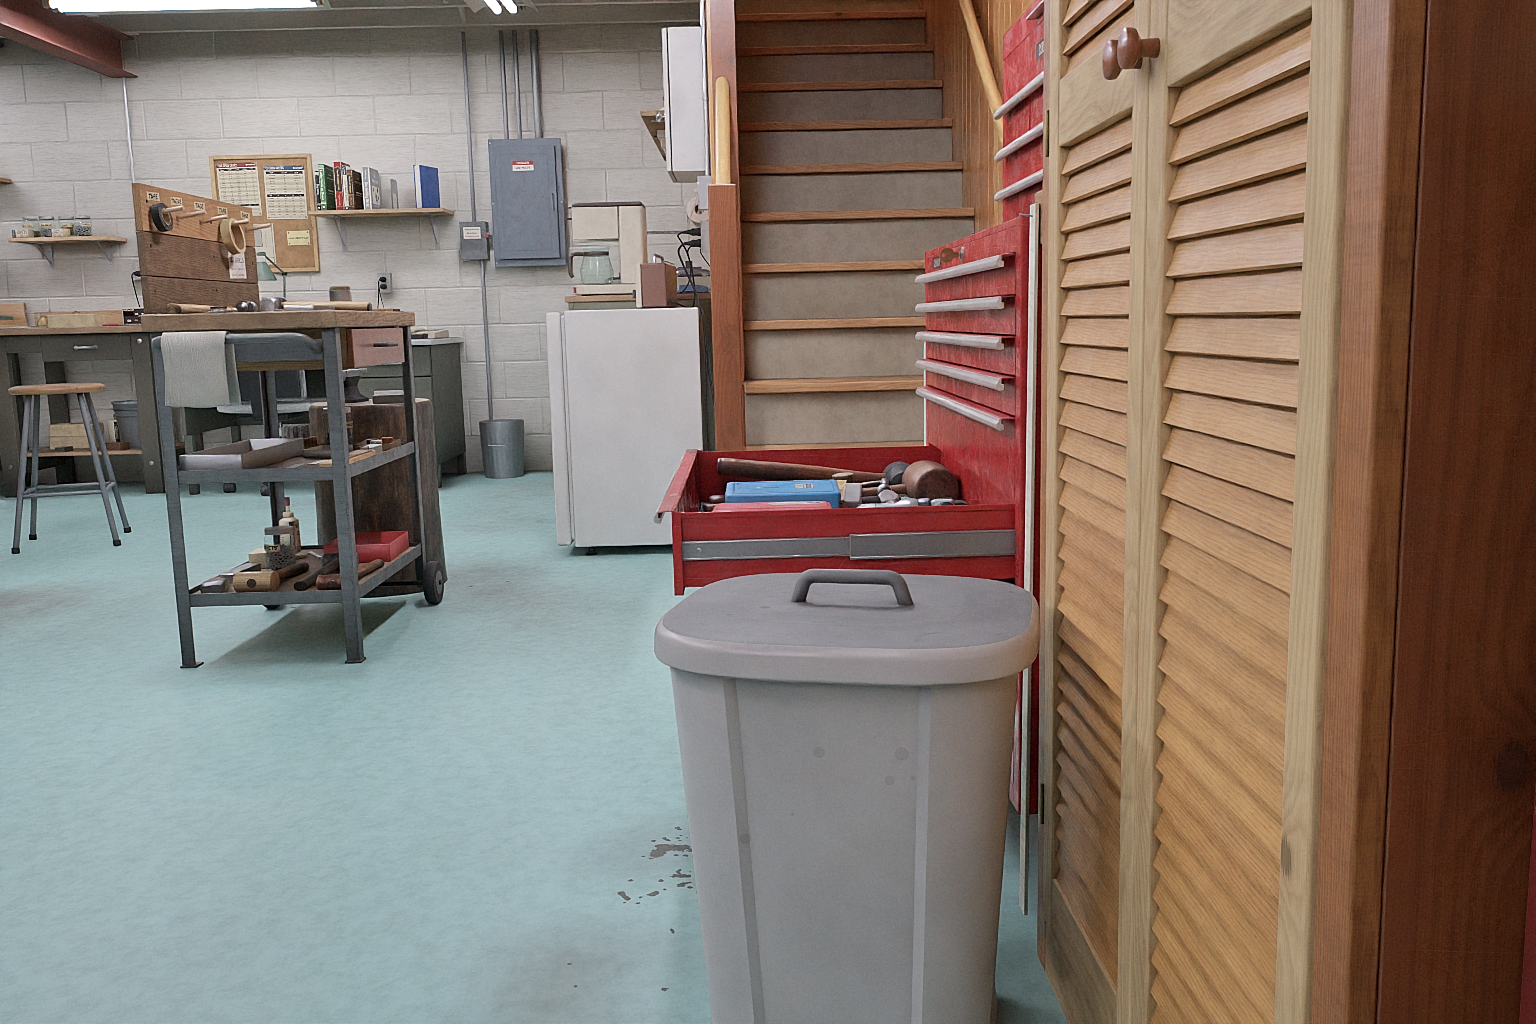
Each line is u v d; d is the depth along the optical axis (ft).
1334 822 2.445
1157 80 3.327
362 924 5.570
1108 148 3.852
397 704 8.817
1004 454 5.535
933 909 4.013
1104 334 3.972
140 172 21.797
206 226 10.517
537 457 22.673
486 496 19.484
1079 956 4.417
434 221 22.004
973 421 6.282
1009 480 5.443
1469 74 2.169
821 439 13.260
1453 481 2.274
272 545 10.778
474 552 14.678
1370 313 2.249
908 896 4.028
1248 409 2.873
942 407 7.282
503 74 21.521
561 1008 4.846
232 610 11.930
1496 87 2.173
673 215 22.093
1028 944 5.249
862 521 5.388
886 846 3.999
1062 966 4.714
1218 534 3.059
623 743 7.883
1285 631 2.657
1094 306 4.067
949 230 15.384
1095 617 4.209
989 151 14.315
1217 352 2.991
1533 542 2.294
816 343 13.925
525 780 7.284
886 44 18.984
